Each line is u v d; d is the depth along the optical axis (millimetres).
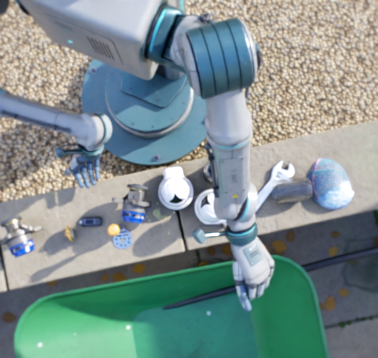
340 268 1844
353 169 1318
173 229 1311
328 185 1278
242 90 619
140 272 1852
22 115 1058
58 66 1827
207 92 590
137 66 948
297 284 1316
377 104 1799
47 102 1816
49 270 1306
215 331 1505
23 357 1277
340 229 1857
